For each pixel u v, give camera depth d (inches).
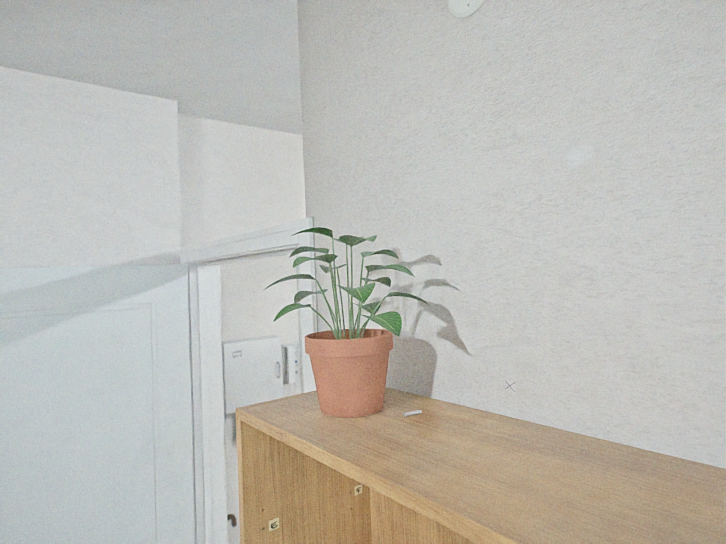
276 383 90.19
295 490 33.84
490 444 23.26
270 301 95.05
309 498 34.51
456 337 31.68
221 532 76.01
